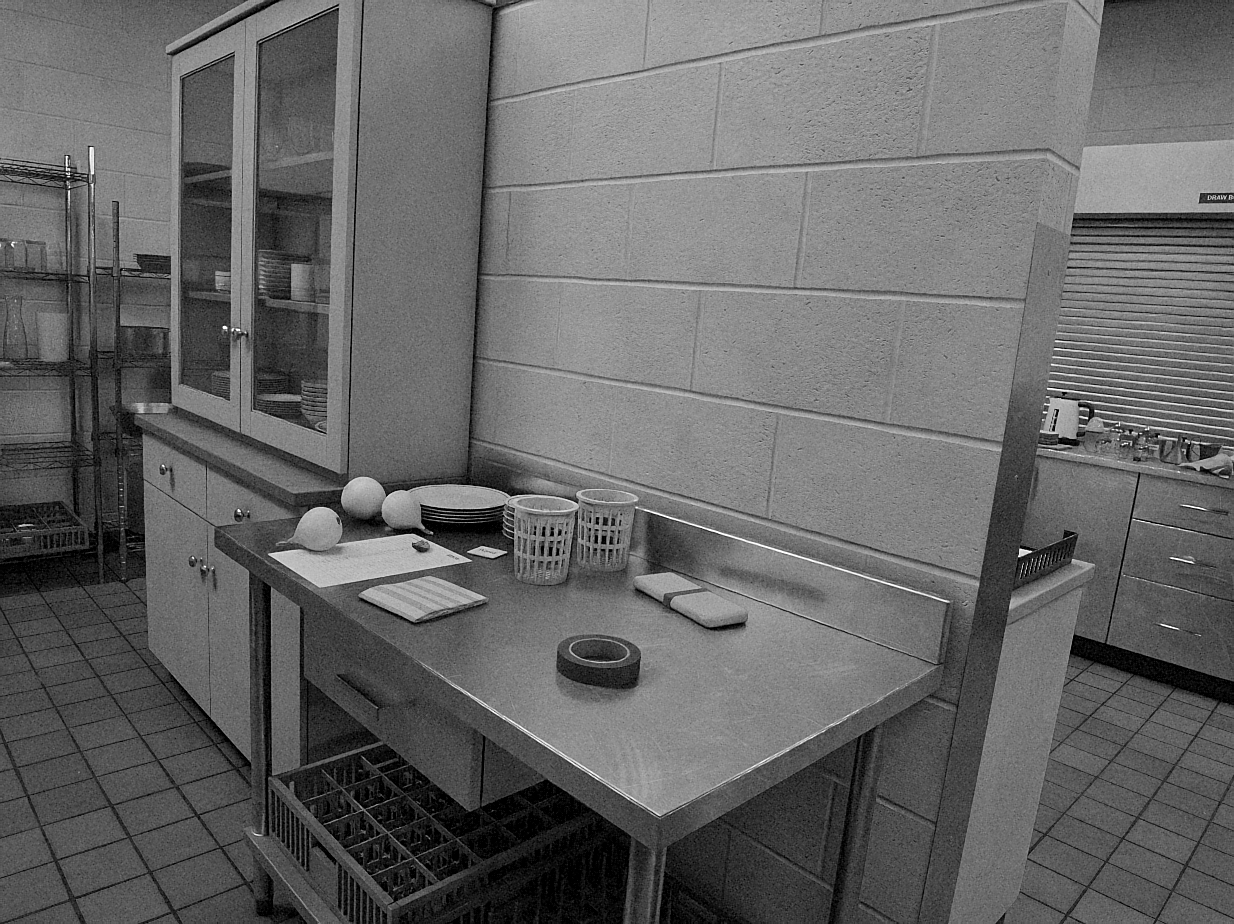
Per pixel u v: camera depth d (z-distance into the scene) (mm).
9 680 2678
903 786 1323
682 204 1563
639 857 898
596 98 1703
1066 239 1207
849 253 1326
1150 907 2015
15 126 3453
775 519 1465
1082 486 3580
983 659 1286
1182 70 3702
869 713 1093
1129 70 3856
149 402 4044
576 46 1734
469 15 1866
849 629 1333
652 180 1611
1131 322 3916
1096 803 2485
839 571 1339
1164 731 3001
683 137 1549
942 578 1255
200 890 1829
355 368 1840
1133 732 2977
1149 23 3778
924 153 1226
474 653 1146
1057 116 1109
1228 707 3248
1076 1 1089
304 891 1583
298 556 1492
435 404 2001
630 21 1621
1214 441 3694
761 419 1471
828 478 1384
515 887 1528
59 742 2353
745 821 1559
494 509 1774
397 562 1506
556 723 971
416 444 1985
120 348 3471
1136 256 3891
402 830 1602
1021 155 1129
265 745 1701
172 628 2552
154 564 2639
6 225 3501
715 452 1549
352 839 1637
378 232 1817
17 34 3392
